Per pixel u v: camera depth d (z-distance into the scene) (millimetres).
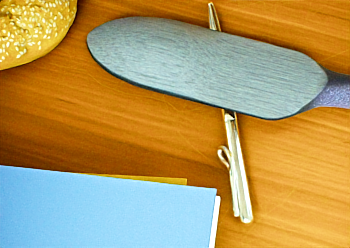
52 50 450
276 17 465
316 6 470
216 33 445
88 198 375
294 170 420
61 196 375
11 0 431
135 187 379
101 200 375
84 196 376
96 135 426
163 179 389
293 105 424
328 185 416
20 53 430
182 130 429
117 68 431
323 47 456
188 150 423
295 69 434
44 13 430
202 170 418
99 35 441
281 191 414
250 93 426
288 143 427
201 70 428
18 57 431
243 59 436
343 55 454
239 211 401
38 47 434
